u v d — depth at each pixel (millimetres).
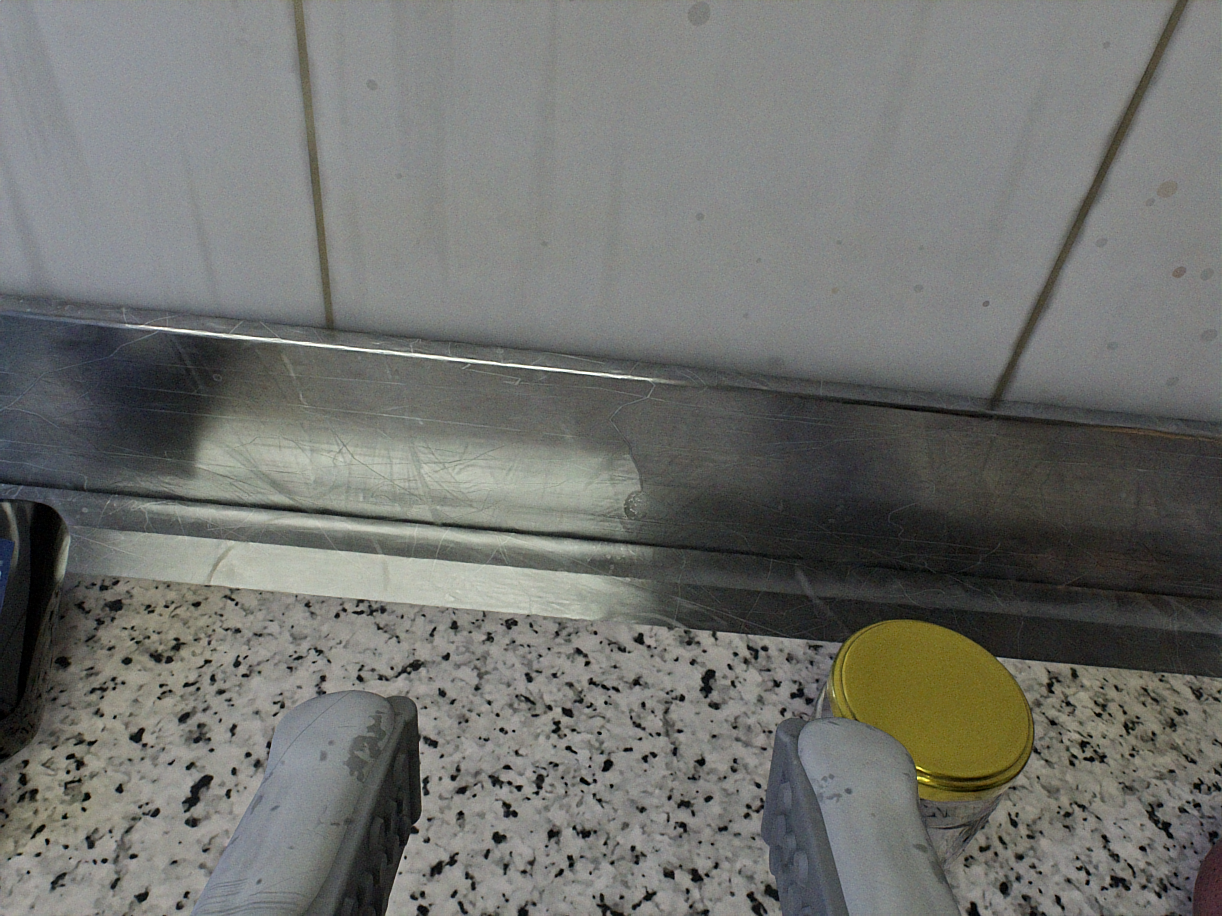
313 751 89
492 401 423
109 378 420
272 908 74
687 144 360
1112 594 485
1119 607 479
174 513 458
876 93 346
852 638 338
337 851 80
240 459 450
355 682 401
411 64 344
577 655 424
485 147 363
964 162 361
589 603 449
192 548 448
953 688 325
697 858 359
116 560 438
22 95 355
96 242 395
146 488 464
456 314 412
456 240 389
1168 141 354
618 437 434
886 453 436
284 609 425
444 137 361
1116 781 404
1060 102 346
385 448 442
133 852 338
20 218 388
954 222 378
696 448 437
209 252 396
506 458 444
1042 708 429
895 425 425
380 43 339
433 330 418
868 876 80
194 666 398
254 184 376
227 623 416
